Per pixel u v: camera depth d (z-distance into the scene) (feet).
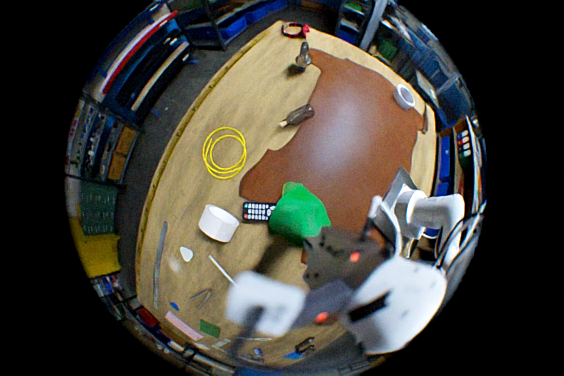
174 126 4.647
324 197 1.389
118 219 4.466
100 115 2.036
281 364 1.084
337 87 1.497
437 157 3.877
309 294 0.256
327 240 0.536
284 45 1.614
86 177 2.019
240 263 1.370
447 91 3.398
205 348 1.174
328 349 3.319
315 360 3.168
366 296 0.239
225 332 1.255
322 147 1.436
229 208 1.430
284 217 1.095
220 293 1.338
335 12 4.458
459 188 2.125
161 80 3.937
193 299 1.334
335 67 1.531
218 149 1.494
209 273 1.370
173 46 3.965
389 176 1.370
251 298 0.216
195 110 1.557
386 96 1.463
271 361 1.115
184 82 4.867
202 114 1.549
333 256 0.473
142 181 4.526
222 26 4.523
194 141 1.520
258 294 0.216
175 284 1.363
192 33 4.243
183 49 4.172
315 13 5.191
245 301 0.217
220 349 1.179
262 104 1.520
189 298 1.336
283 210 1.154
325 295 0.259
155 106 4.859
